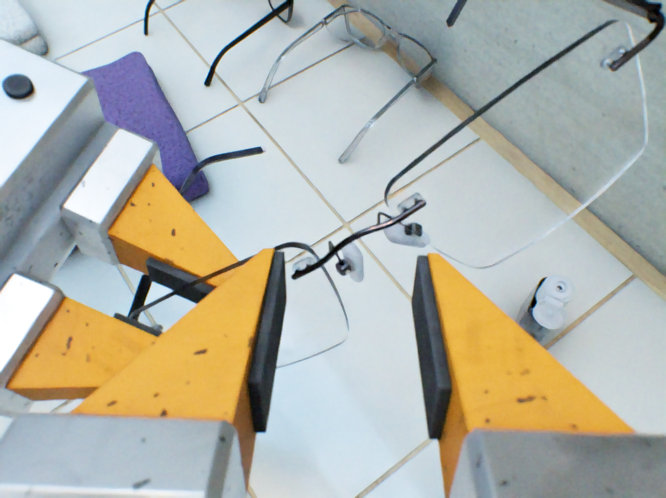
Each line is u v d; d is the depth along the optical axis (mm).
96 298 489
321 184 541
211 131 580
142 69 574
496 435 61
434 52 594
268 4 677
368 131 571
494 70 529
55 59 645
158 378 72
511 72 511
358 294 481
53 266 132
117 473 57
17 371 108
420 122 575
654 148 424
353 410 432
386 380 443
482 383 72
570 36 434
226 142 572
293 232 515
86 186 123
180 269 127
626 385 434
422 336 91
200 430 62
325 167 551
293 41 643
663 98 395
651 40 98
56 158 122
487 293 477
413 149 557
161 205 129
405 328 464
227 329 81
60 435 61
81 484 56
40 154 115
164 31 660
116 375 73
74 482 56
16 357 107
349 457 415
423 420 427
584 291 474
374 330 464
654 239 475
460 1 198
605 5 394
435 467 410
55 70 122
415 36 608
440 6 545
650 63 389
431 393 81
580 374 439
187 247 127
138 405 68
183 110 596
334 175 545
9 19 622
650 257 491
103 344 114
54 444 60
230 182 546
